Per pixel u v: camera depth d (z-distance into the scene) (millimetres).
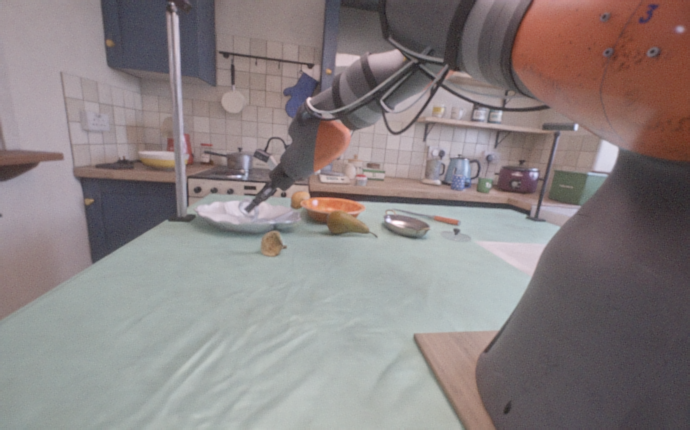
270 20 1801
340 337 408
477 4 358
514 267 732
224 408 288
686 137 186
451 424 293
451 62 417
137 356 342
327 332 417
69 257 1315
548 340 262
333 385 327
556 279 265
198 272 557
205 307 449
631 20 175
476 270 691
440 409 309
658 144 206
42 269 1181
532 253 854
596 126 233
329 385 326
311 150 748
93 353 341
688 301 196
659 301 204
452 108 1969
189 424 269
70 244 1317
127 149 1685
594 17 195
